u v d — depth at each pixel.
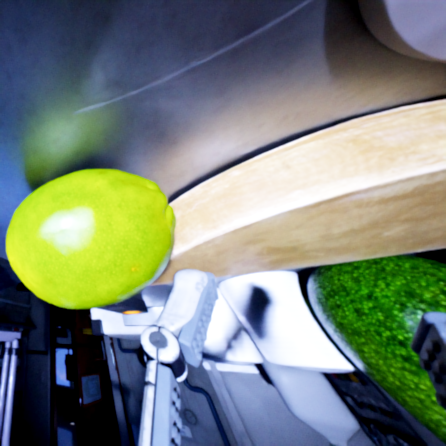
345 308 0.117
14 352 0.464
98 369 3.072
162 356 0.059
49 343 2.313
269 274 0.164
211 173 0.078
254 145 0.067
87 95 0.056
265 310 0.158
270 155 0.065
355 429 0.526
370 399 0.552
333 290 0.123
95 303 0.053
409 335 0.097
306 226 0.062
